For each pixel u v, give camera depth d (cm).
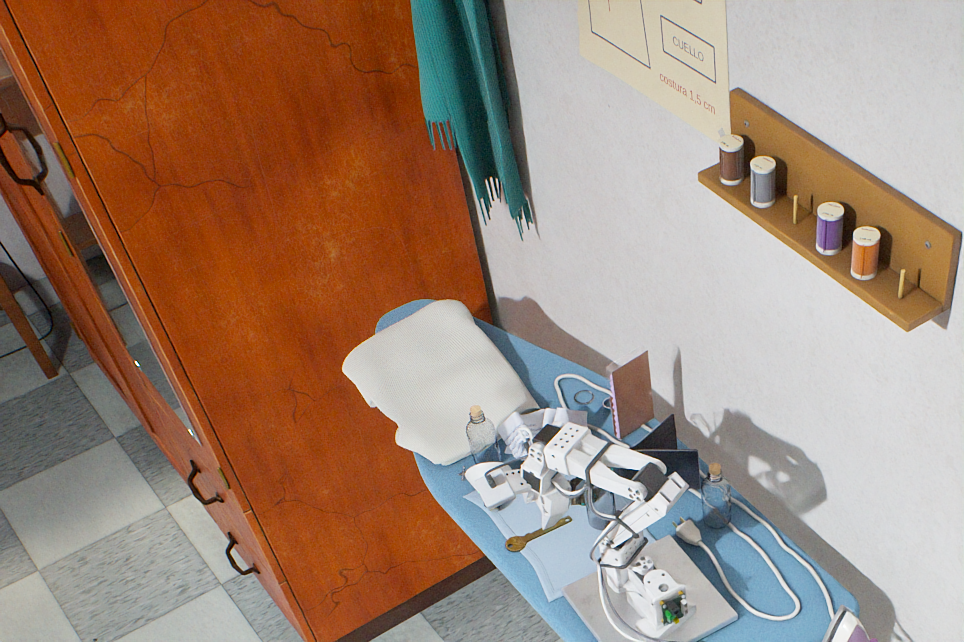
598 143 165.1
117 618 268.6
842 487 161.5
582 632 157.9
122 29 157.4
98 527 284.6
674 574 161.6
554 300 204.4
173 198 175.1
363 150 189.0
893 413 143.3
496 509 169.0
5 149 221.4
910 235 122.2
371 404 184.9
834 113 123.8
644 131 154.2
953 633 158.5
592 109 161.6
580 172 173.5
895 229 123.5
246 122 174.9
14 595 272.9
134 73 161.5
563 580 162.9
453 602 269.8
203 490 255.2
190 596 272.0
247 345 197.6
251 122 175.3
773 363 158.9
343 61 178.2
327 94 179.8
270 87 173.9
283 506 223.0
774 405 164.4
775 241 144.0
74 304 275.2
